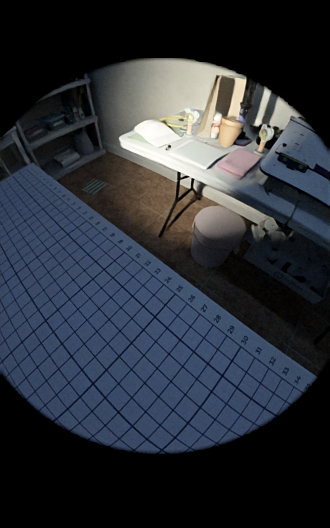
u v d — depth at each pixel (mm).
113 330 257
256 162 693
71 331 255
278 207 574
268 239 1229
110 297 285
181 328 259
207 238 1010
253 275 1247
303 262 1184
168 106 1310
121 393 213
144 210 1612
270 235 1264
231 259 1321
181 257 1333
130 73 1259
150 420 195
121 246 341
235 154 728
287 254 1217
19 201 424
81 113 1715
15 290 290
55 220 381
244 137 870
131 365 232
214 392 212
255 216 1480
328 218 552
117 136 1954
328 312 1075
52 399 203
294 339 998
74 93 1797
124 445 176
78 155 1981
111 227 367
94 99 1741
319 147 566
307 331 1018
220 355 238
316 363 901
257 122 996
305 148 575
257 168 707
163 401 208
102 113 1832
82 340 249
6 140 1202
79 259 325
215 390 214
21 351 235
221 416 196
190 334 254
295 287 1145
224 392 212
